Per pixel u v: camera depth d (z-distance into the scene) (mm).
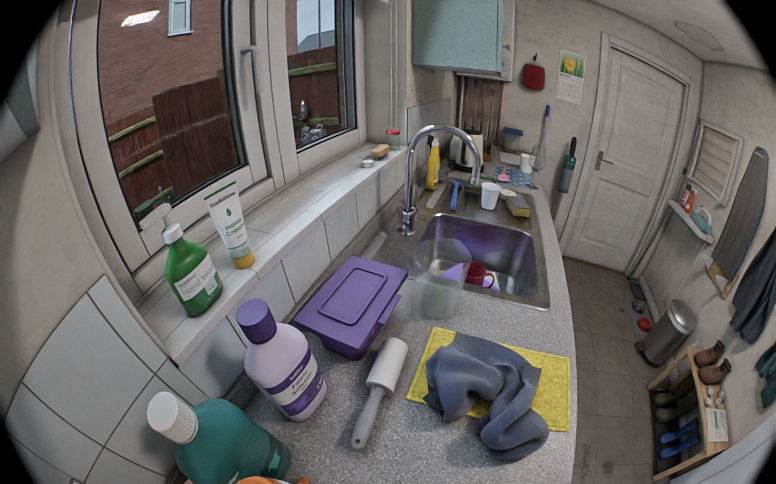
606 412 1075
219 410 224
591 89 1320
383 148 830
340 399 446
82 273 135
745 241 509
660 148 1285
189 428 166
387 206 905
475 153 636
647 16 578
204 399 323
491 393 398
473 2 586
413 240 841
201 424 190
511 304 627
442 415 413
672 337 1053
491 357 503
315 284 602
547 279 690
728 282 678
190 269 291
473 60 736
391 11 659
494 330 567
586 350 1453
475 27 650
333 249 655
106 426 139
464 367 441
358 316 466
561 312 596
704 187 954
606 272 2083
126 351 192
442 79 1280
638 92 1139
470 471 333
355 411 428
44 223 80
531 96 1577
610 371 1289
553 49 1267
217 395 352
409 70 819
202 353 320
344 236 694
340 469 340
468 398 401
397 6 640
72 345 116
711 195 881
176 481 223
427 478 329
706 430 410
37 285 75
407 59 773
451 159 1527
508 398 399
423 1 637
